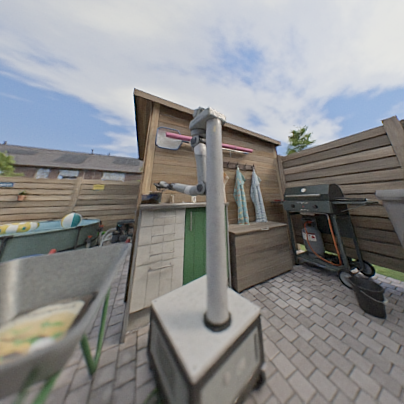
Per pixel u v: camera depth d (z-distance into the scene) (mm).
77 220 2673
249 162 2479
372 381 675
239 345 623
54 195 3286
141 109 2077
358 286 1101
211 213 807
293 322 1002
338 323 987
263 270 1493
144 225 1105
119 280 1574
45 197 3207
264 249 1574
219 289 695
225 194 2050
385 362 751
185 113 2099
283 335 911
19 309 698
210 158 911
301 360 768
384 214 1554
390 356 779
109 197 3776
